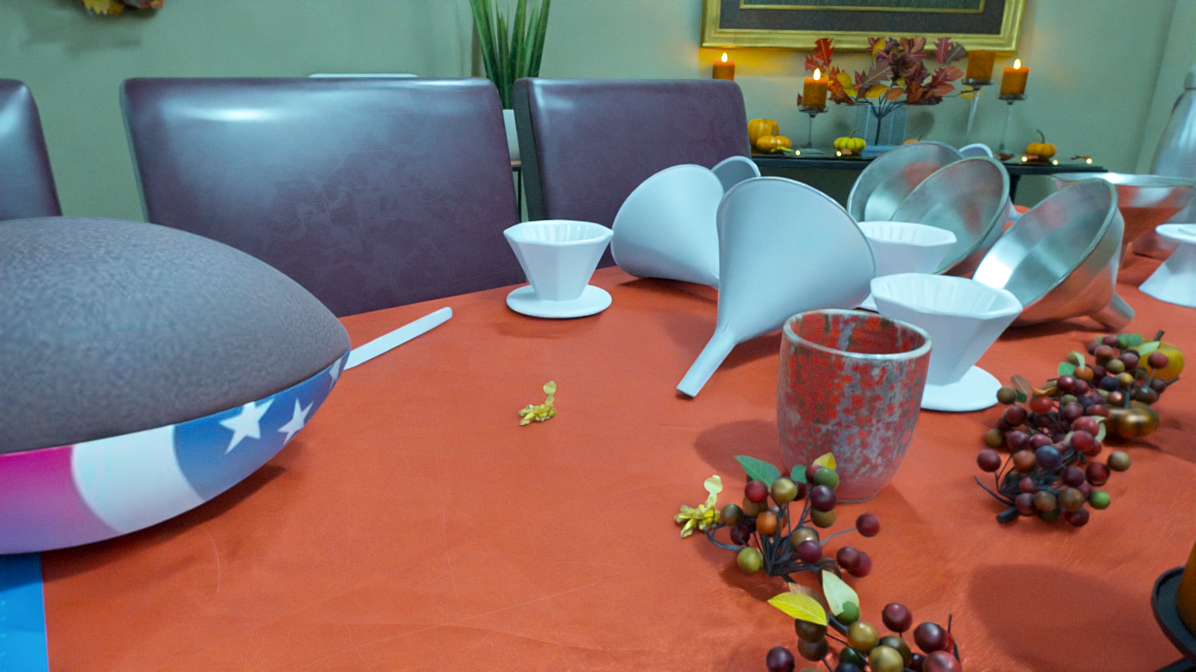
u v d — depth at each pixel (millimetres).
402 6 2242
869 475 397
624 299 779
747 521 366
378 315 713
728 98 1120
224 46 1953
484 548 370
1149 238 992
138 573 346
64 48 1728
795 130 2608
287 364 369
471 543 374
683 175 772
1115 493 425
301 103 749
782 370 411
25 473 288
